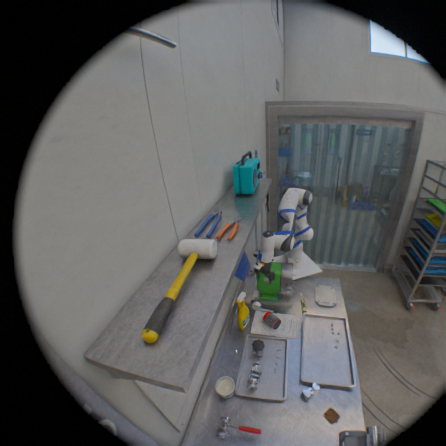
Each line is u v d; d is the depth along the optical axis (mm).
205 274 559
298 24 4069
